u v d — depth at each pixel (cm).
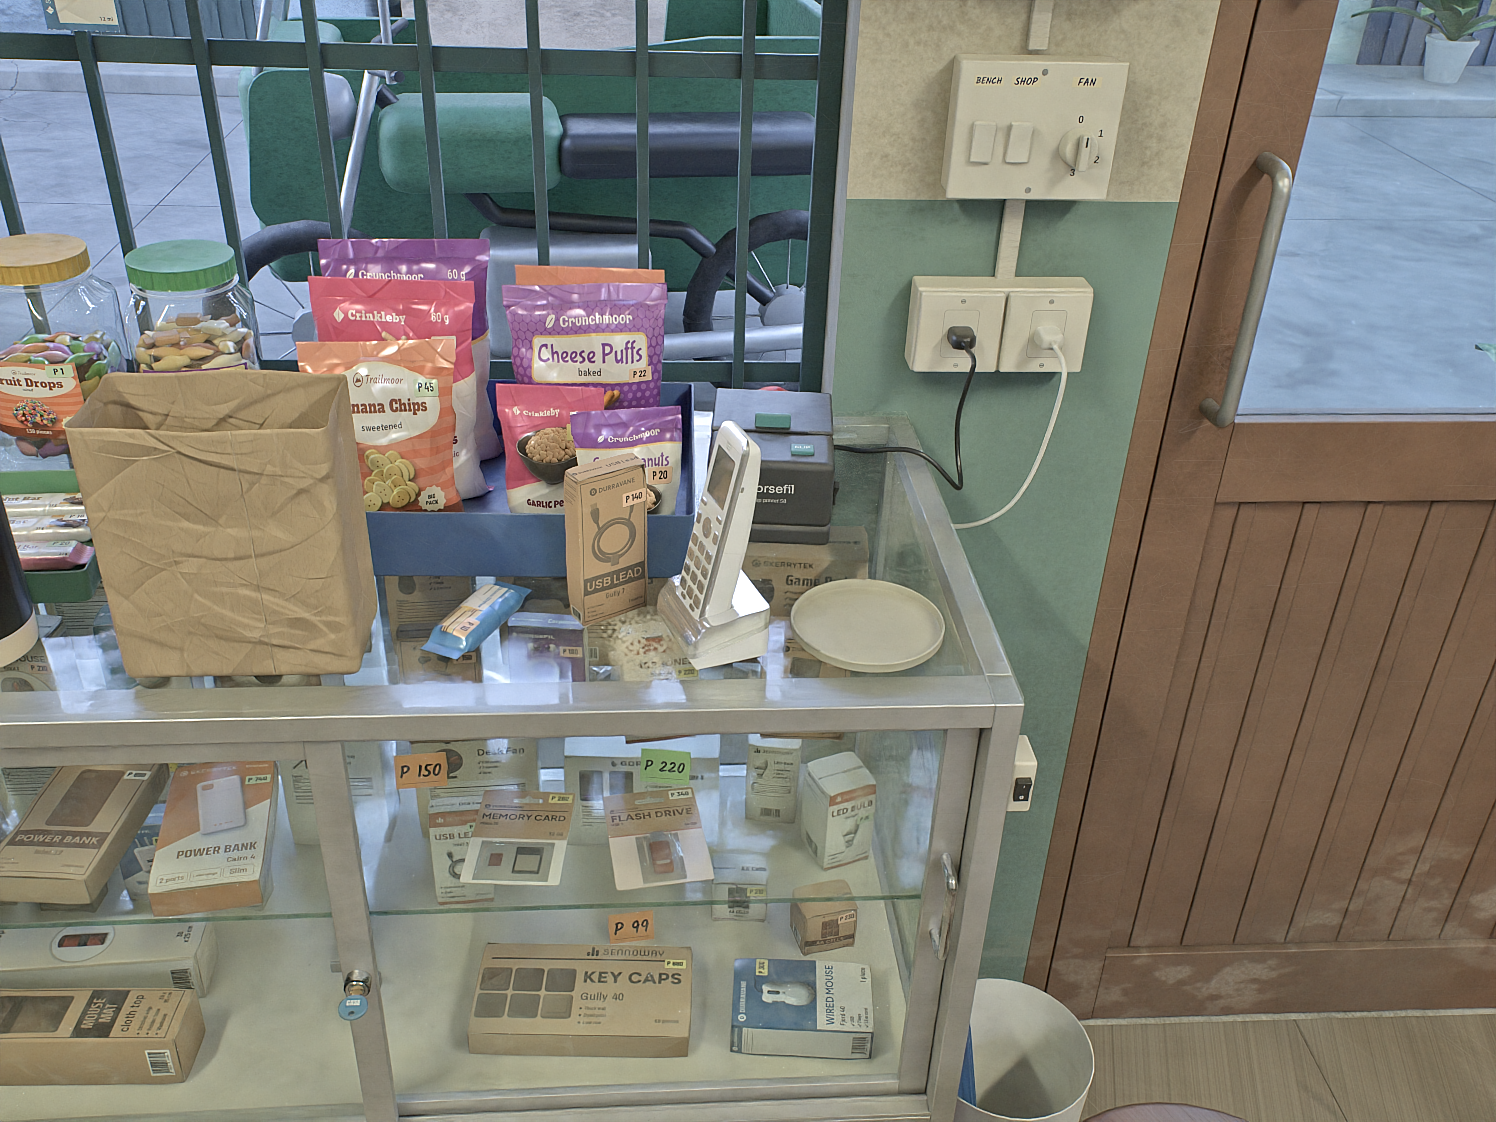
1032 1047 167.5
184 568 93.6
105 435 88.0
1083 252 135.8
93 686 257.3
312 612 96.1
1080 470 148.8
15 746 95.3
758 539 116.8
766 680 101.5
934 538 120.7
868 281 135.7
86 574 105.1
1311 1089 188.9
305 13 126.5
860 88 125.9
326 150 133.0
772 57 132.7
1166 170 132.1
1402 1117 185.8
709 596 99.7
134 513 91.1
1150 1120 109.1
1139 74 127.2
